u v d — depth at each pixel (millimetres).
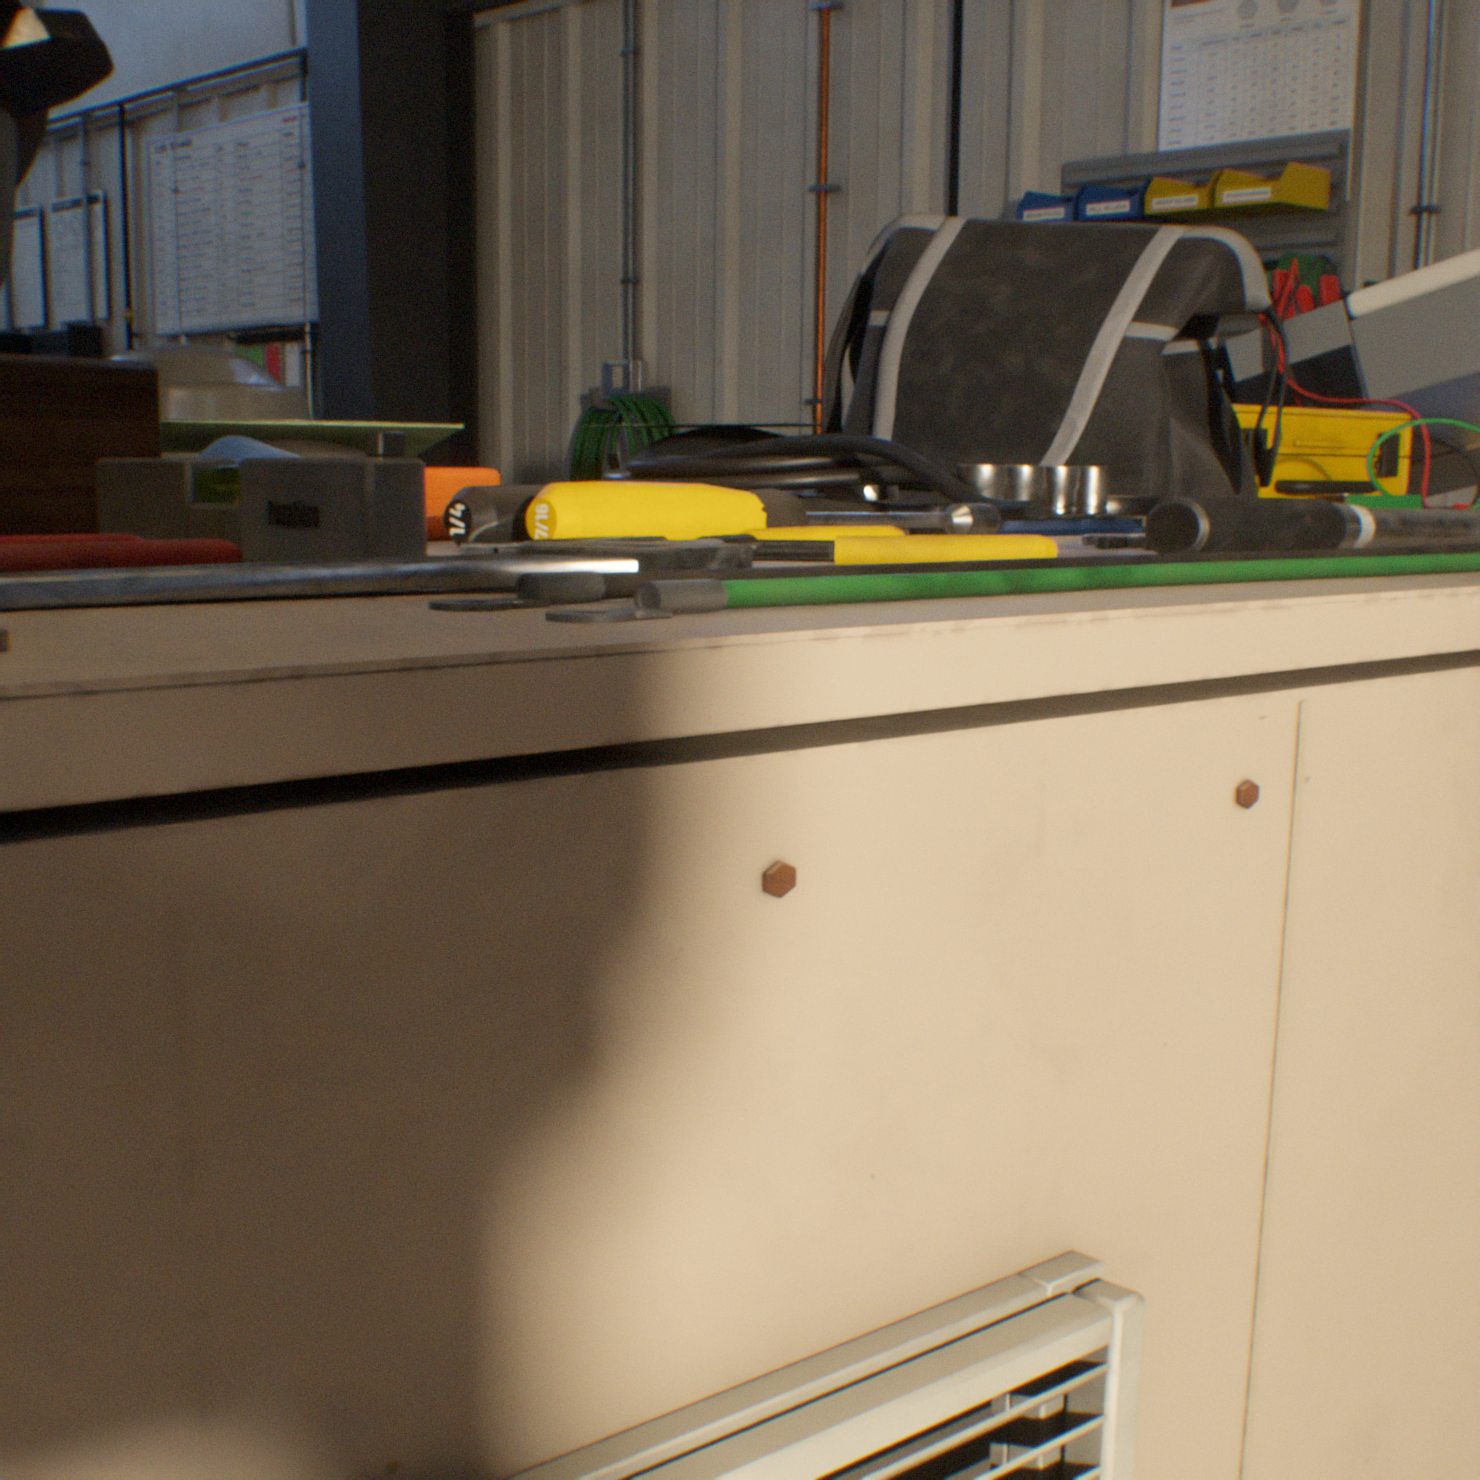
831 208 4670
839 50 4585
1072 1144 463
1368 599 517
